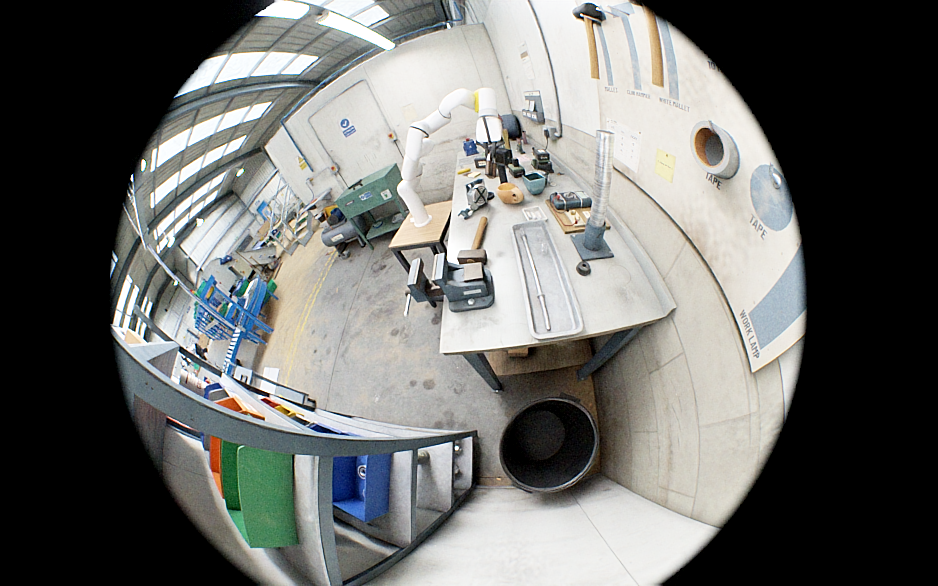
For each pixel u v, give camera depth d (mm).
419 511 528
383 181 1878
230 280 2991
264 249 4256
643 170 328
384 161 2121
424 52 948
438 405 1307
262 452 143
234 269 3096
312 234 4676
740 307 101
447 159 2146
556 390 1129
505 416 1140
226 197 6064
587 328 456
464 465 928
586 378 1093
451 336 569
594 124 464
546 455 908
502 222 792
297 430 193
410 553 230
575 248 608
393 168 2033
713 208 135
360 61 3346
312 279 3013
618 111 287
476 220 850
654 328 455
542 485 519
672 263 337
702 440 136
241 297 3105
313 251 3818
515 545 268
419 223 1229
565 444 860
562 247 627
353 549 184
